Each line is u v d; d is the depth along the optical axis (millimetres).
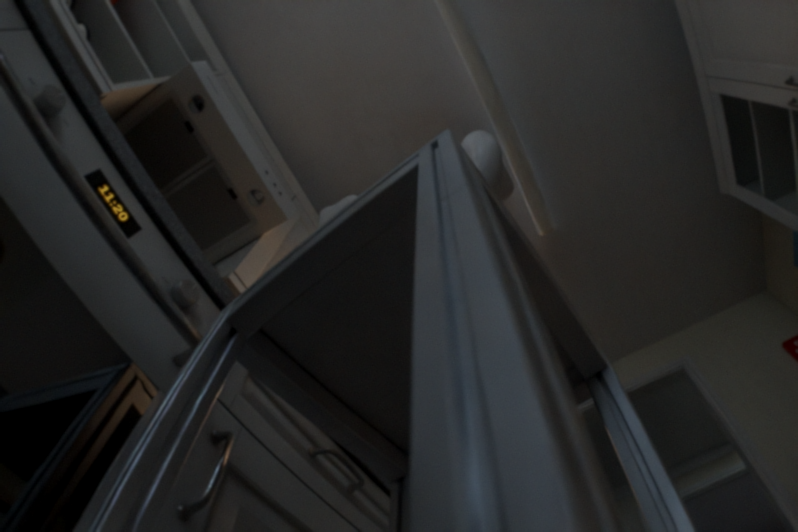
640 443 447
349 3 1623
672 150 2016
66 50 488
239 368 675
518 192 2090
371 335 556
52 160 392
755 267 2387
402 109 1865
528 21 1703
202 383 416
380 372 586
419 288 189
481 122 1915
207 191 1318
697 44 1587
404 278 519
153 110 1171
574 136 1967
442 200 289
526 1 1660
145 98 1155
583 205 2140
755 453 1729
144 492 296
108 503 266
